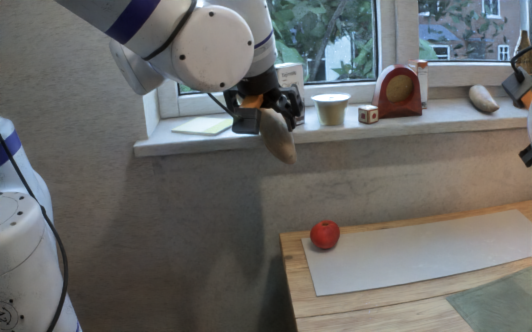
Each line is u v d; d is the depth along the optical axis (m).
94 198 1.021
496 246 0.882
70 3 0.429
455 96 1.166
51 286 0.455
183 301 1.135
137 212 1.039
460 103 1.114
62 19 0.874
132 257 1.081
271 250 1.095
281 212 1.061
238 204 1.047
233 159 1.009
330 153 1.018
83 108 0.946
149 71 0.606
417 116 1.014
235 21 0.486
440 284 0.794
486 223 0.981
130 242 1.066
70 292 1.111
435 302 0.746
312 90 1.139
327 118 0.974
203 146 0.953
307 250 0.957
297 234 1.030
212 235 1.071
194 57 0.477
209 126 1.015
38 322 0.430
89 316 1.141
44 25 0.874
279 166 1.021
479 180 1.070
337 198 1.058
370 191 1.058
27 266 0.417
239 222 1.064
